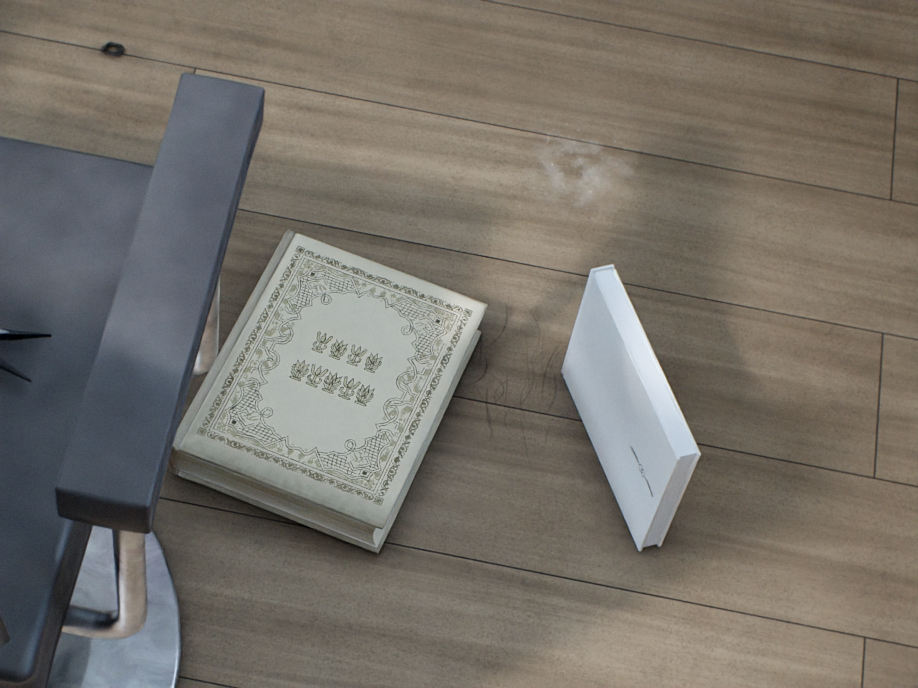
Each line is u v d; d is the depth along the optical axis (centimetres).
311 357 198.5
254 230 213.6
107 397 121.5
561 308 211.2
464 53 228.5
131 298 125.4
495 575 194.4
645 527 193.4
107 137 218.7
